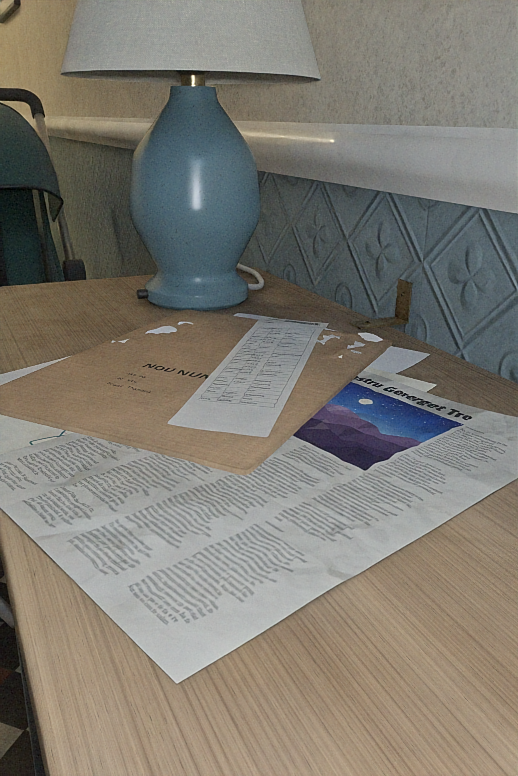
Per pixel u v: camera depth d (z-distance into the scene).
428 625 0.273
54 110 2.187
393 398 0.492
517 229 0.540
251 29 0.578
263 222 0.944
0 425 0.441
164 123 0.666
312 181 0.811
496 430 0.443
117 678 0.245
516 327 0.555
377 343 0.604
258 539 0.325
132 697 0.237
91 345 0.599
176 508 0.348
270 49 0.588
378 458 0.405
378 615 0.278
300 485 0.374
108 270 1.822
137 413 0.451
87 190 1.916
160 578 0.297
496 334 0.576
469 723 0.229
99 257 1.898
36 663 0.252
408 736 0.224
